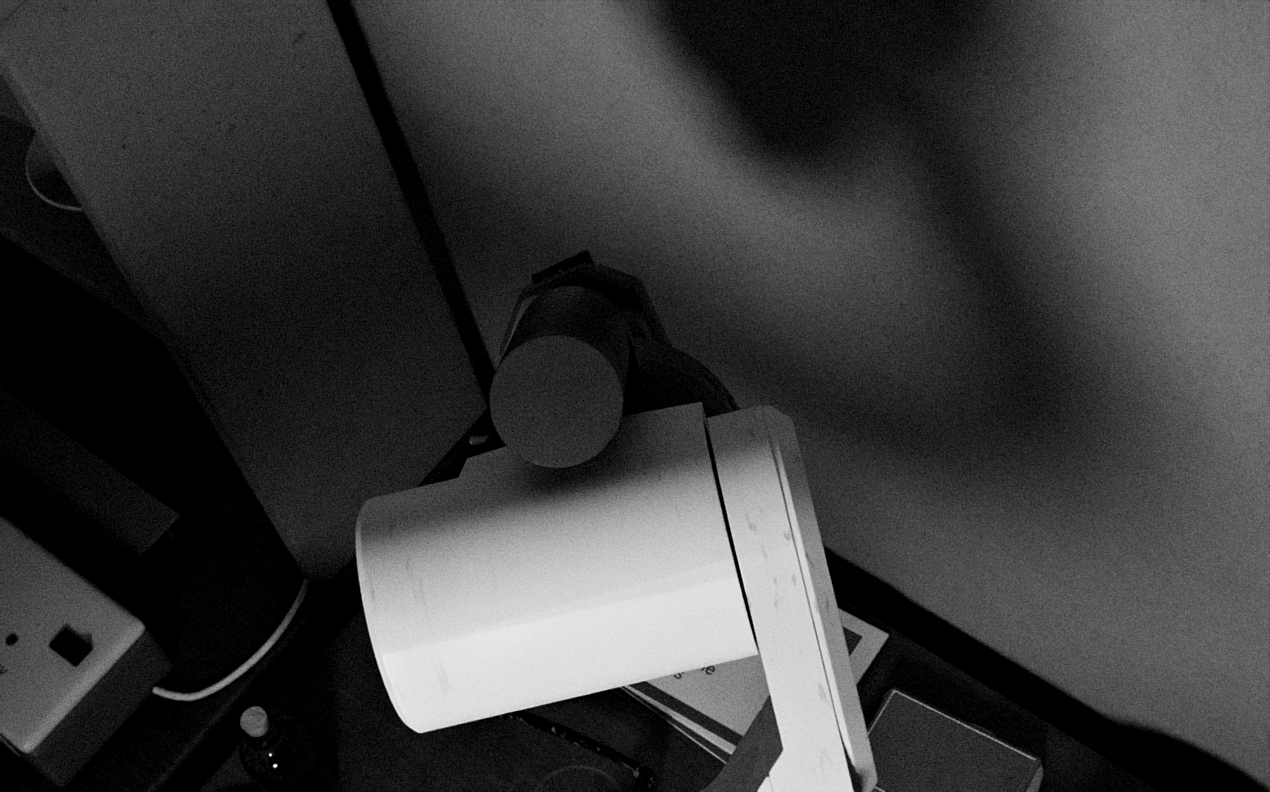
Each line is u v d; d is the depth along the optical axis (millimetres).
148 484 1441
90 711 1299
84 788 1321
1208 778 1190
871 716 1216
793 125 956
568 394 534
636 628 546
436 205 1308
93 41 991
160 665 1335
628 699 1247
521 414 536
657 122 1039
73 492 1411
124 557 1376
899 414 1104
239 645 1359
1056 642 1188
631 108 1046
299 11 1095
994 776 1161
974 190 898
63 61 982
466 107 1172
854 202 972
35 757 1279
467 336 1448
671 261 1147
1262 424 887
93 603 1313
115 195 1050
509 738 1246
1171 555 1024
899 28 846
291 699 1285
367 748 1258
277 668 1358
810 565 541
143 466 1450
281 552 1392
